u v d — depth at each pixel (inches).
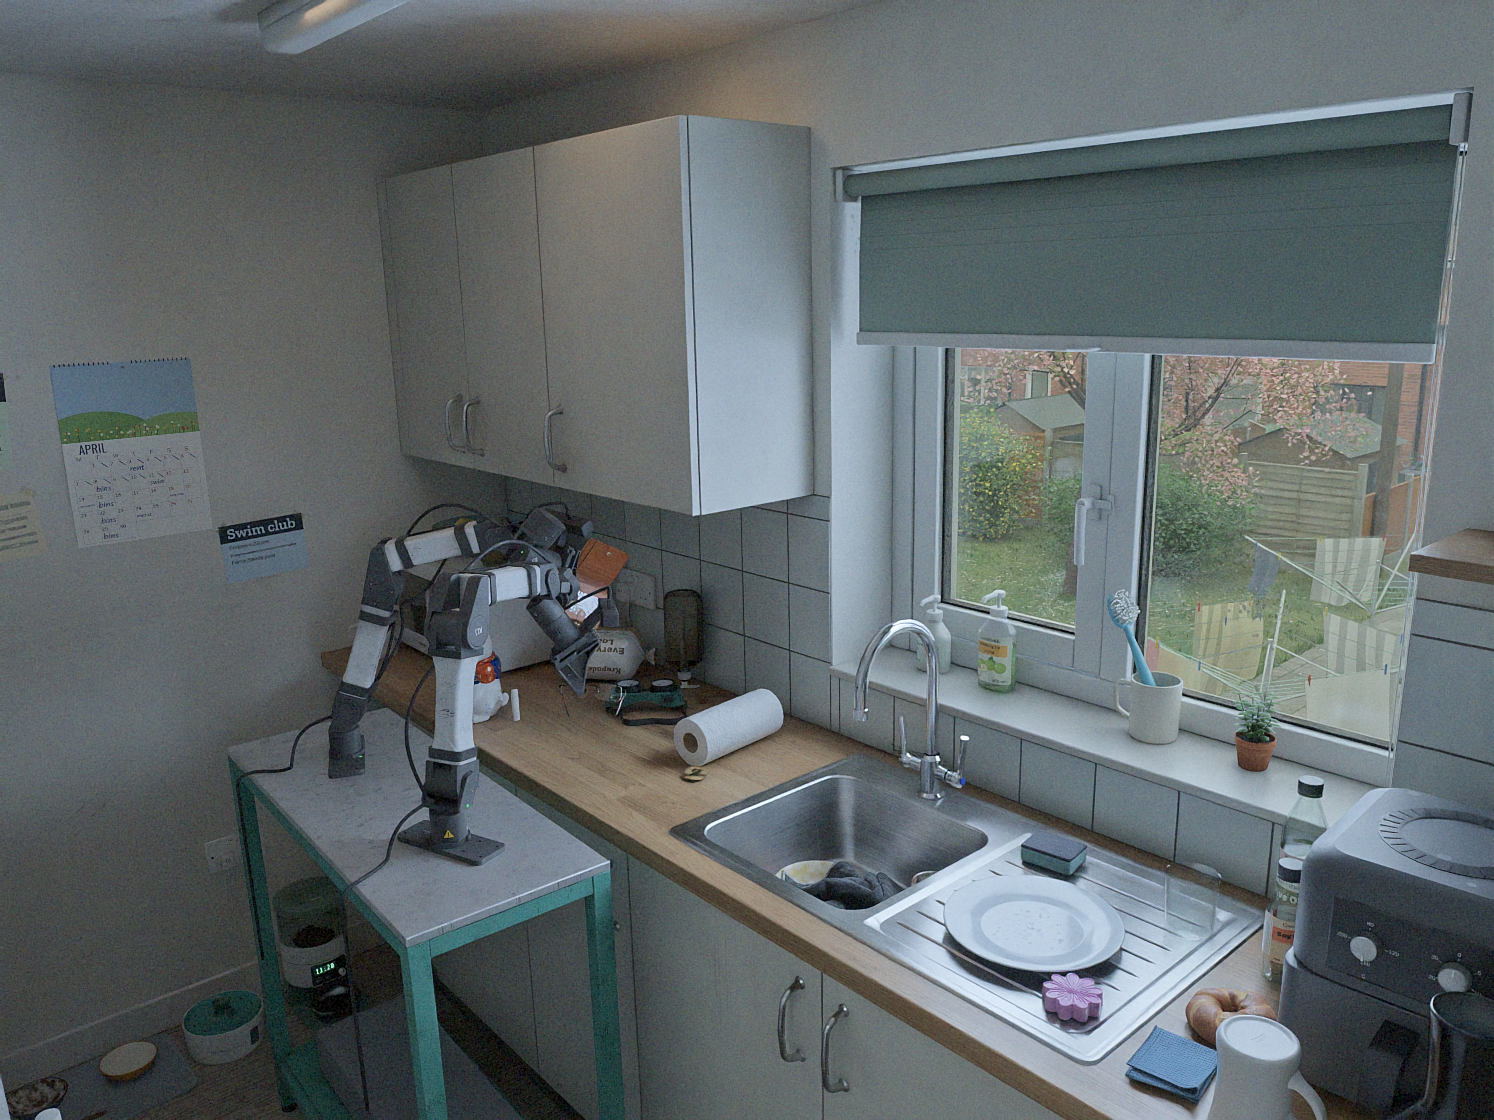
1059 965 60.61
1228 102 61.60
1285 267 62.78
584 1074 91.25
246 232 107.67
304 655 118.27
